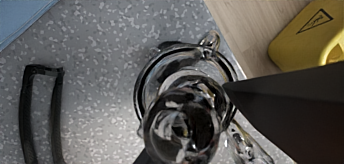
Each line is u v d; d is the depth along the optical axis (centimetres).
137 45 18.9
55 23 17.7
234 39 113.5
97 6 17.7
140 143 21.2
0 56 17.8
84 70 18.9
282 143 5.5
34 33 17.7
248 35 113.8
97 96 19.6
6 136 19.6
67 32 18.0
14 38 17.3
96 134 20.5
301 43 90.7
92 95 19.5
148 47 19.0
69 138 20.3
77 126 20.1
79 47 18.4
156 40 18.9
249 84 5.6
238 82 6.5
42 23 17.6
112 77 19.3
